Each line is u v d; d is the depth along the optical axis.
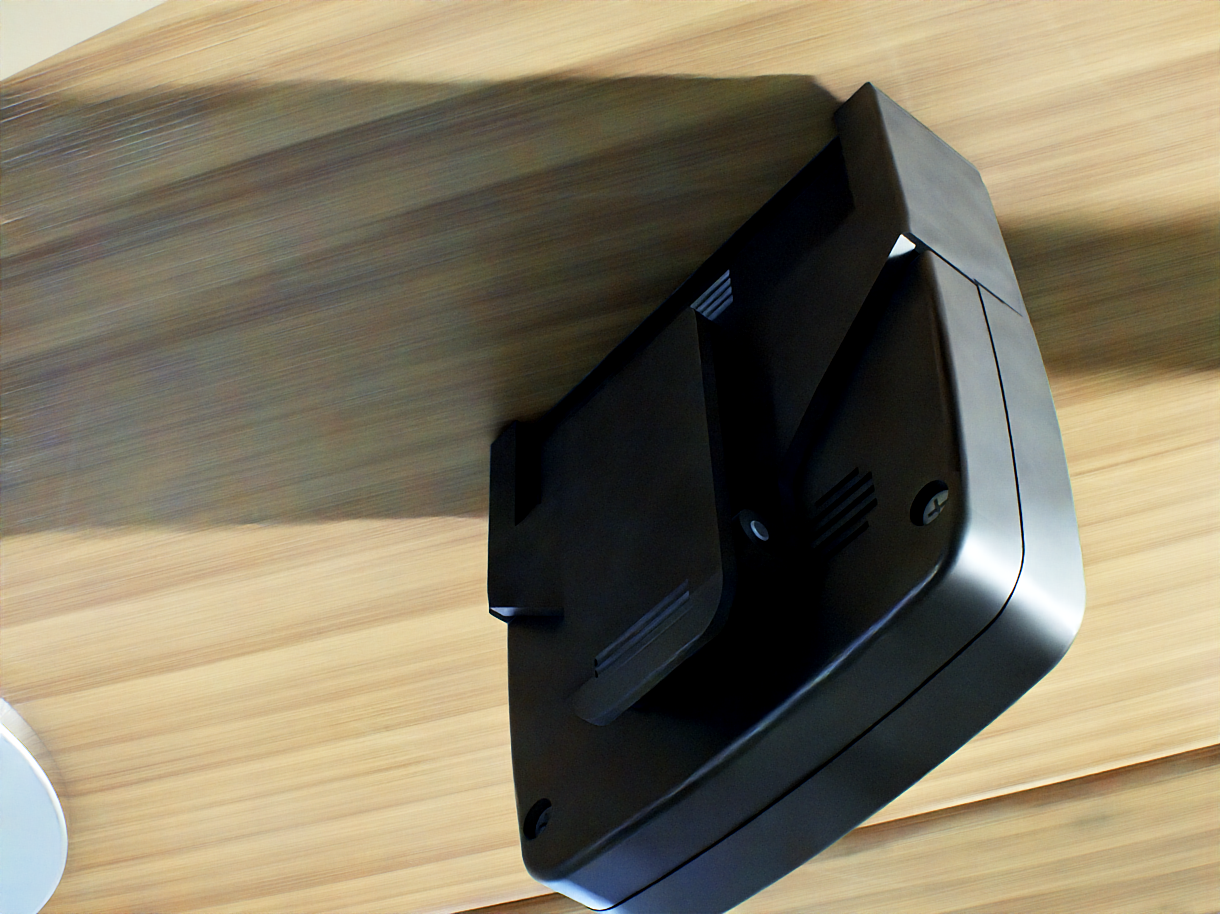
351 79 0.199
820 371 0.178
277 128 0.202
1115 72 0.200
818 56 0.198
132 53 0.196
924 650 0.157
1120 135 0.205
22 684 0.253
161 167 0.204
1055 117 0.204
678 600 0.164
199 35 0.195
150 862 0.278
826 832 0.170
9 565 0.240
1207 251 0.215
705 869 0.173
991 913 0.290
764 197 0.209
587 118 0.202
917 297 0.175
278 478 0.232
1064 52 0.199
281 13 0.194
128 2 0.190
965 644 0.157
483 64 0.198
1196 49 0.199
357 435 0.228
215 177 0.206
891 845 0.279
